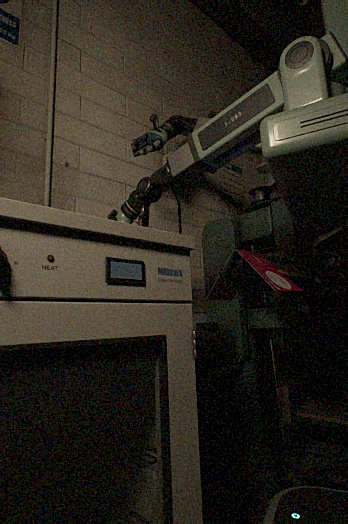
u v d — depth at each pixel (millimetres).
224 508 1208
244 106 749
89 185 1292
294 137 574
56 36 1308
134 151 1139
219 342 1303
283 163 614
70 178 1240
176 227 1580
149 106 1599
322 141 556
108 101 1430
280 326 1305
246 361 1388
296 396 1820
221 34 2184
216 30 2149
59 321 522
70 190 1232
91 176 1305
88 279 569
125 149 1448
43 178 1167
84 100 1344
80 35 1387
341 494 868
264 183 2227
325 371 2360
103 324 574
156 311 658
